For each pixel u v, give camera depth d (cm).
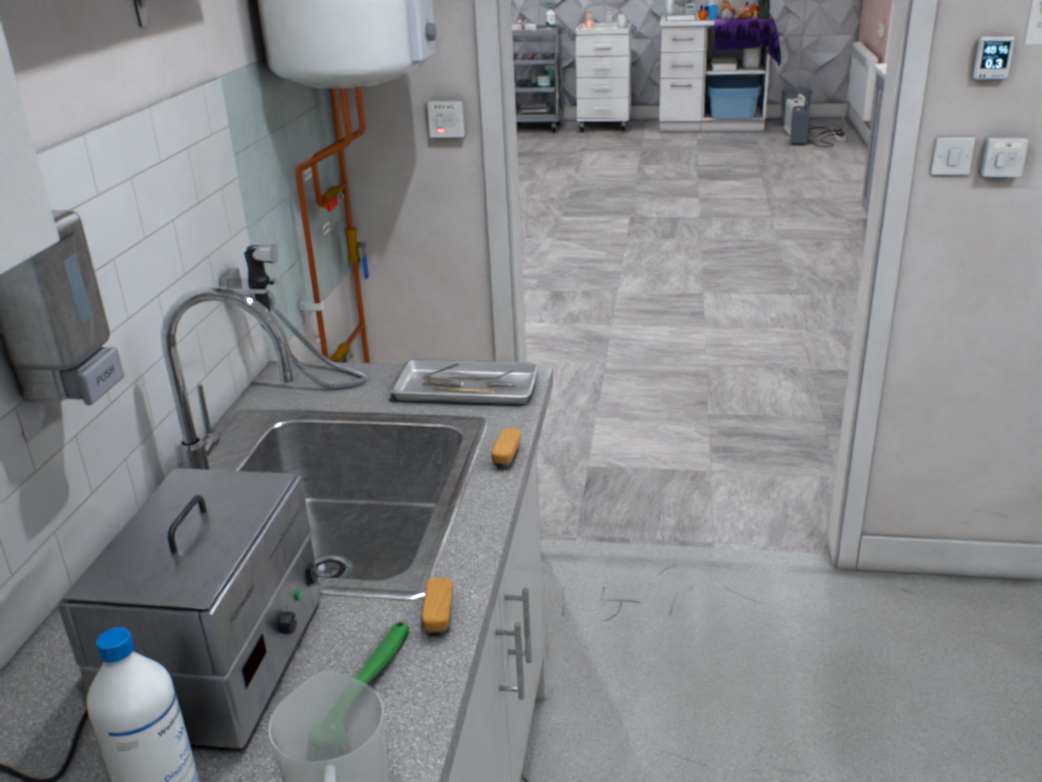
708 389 389.4
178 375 157.5
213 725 111.9
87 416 145.7
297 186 215.0
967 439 261.9
